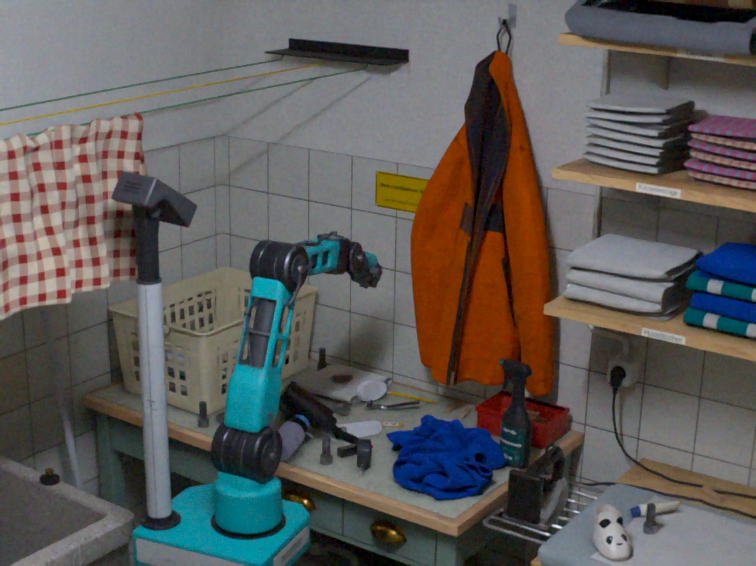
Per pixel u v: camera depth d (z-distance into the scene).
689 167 2.596
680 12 2.744
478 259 3.102
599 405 3.151
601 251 2.788
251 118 3.588
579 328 3.132
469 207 3.063
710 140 2.528
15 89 3.004
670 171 2.682
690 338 2.590
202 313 3.629
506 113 2.968
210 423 3.195
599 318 2.705
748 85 2.728
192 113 3.551
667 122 2.614
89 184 2.457
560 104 3.012
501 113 3.022
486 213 3.034
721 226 2.847
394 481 2.903
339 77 3.373
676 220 2.909
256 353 2.570
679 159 2.714
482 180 3.073
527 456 2.969
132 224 2.586
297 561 3.509
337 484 2.886
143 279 2.456
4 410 3.170
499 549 3.444
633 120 2.614
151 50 3.366
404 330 3.452
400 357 3.483
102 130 2.466
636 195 2.792
